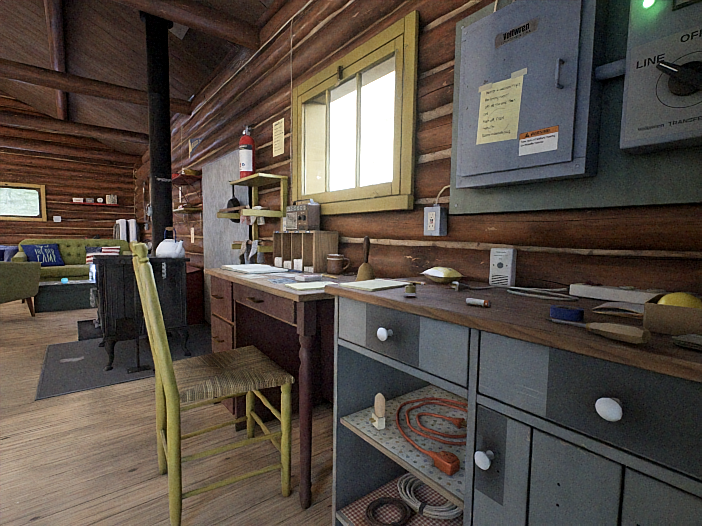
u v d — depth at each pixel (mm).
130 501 1269
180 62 3468
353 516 1100
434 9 1361
